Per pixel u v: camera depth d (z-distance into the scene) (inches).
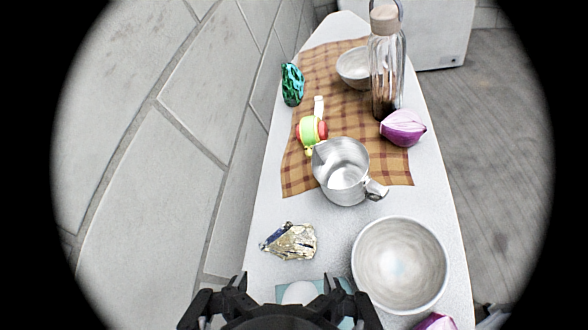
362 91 21.06
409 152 16.61
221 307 6.93
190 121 15.96
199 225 16.02
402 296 11.03
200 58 17.33
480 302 34.62
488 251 38.45
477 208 43.09
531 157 44.05
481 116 53.40
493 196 43.14
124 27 10.84
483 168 46.78
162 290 12.25
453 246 12.53
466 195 45.13
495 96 55.05
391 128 15.55
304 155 19.31
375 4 51.16
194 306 6.02
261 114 27.49
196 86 16.77
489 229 40.33
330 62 25.28
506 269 35.68
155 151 12.93
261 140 27.01
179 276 13.66
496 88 56.22
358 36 26.65
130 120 11.40
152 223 12.27
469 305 10.71
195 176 16.10
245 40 24.87
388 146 17.38
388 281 12.06
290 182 18.28
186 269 14.31
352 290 12.99
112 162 10.34
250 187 23.60
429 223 13.64
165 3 13.74
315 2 71.84
